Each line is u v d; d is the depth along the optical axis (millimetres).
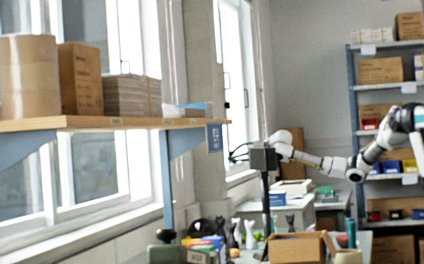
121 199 3056
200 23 3874
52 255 2139
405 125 3499
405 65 6959
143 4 3437
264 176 3083
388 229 6996
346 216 6361
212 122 2616
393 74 6598
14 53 1467
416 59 6585
